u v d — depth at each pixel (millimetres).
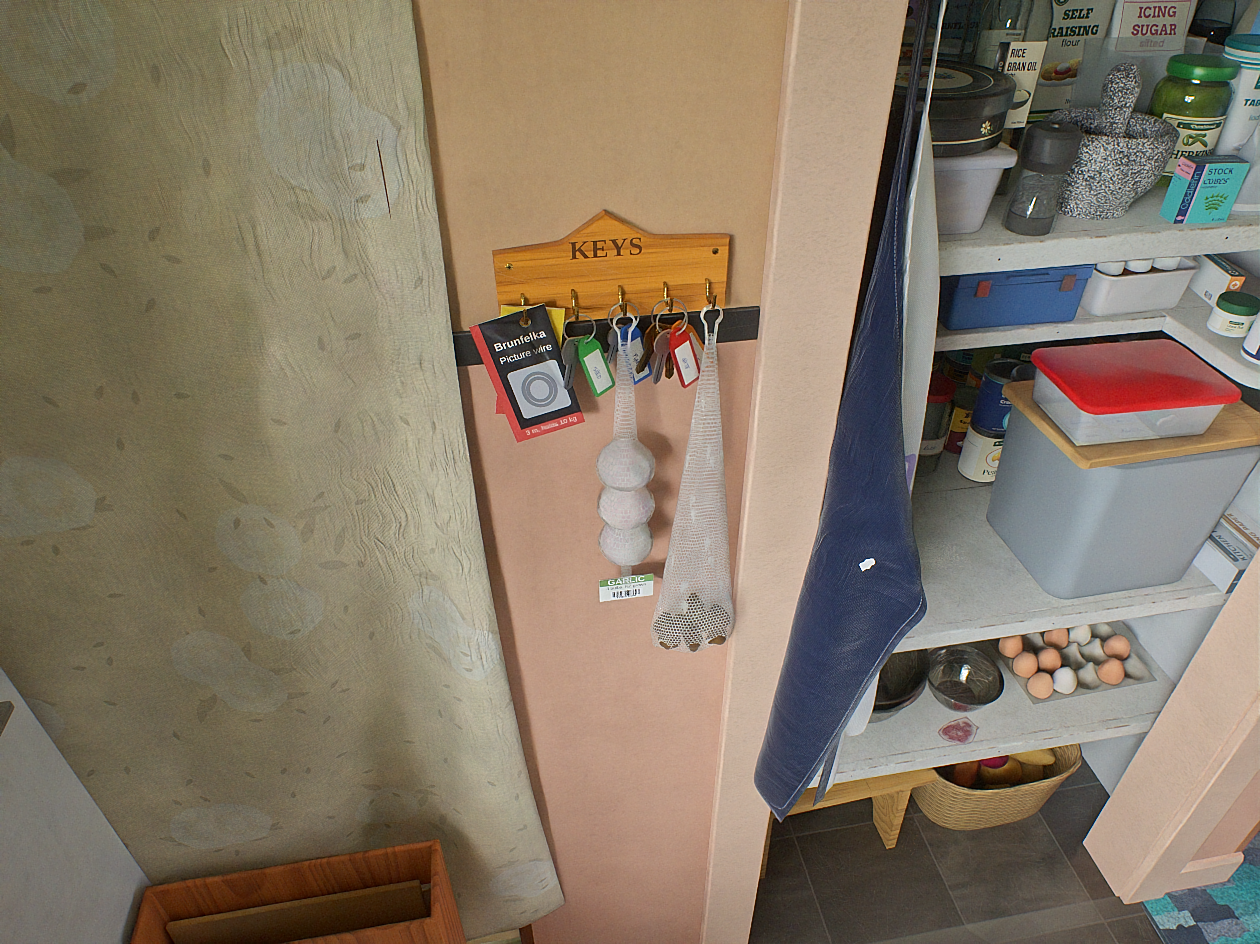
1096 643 1643
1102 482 1168
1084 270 1169
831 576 856
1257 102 975
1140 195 919
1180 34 1173
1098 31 1141
